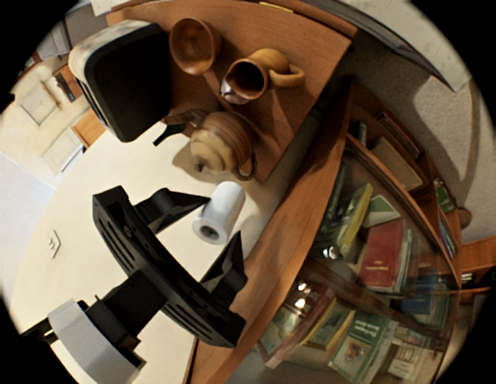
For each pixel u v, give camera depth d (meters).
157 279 0.076
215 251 0.446
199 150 0.263
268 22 0.118
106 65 0.131
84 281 0.320
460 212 0.430
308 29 0.107
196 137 0.262
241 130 0.260
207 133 0.246
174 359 0.305
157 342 0.316
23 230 0.702
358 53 0.392
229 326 0.092
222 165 0.277
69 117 1.775
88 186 0.424
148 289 0.078
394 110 0.483
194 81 0.265
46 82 0.818
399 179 0.450
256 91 0.161
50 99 1.080
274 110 0.243
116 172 0.465
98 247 0.372
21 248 0.559
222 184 0.205
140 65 0.188
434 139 0.402
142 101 0.266
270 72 0.128
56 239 0.321
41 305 0.208
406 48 0.161
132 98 0.236
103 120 0.251
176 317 0.100
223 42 0.168
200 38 0.163
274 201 0.531
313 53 0.131
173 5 0.116
